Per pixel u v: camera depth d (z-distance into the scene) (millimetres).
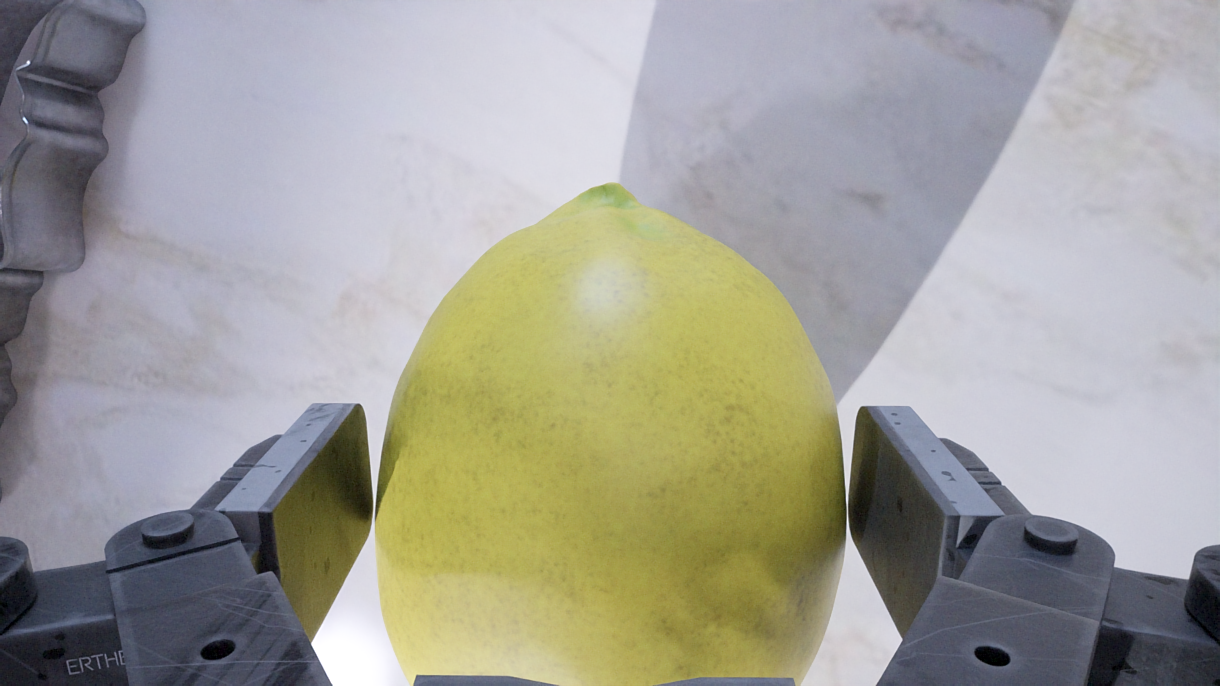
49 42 200
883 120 161
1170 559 148
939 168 158
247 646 64
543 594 108
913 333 160
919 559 104
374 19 195
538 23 182
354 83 197
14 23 223
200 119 211
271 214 206
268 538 98
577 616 107
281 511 100
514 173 185
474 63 187
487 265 129
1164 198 146
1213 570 83
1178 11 145
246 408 210
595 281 117
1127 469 150
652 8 174
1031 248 153
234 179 209
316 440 116
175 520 90
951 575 98
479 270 129
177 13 213
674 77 173
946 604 69
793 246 167
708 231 172
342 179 199
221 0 208
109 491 225
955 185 157
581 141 180
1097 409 151
